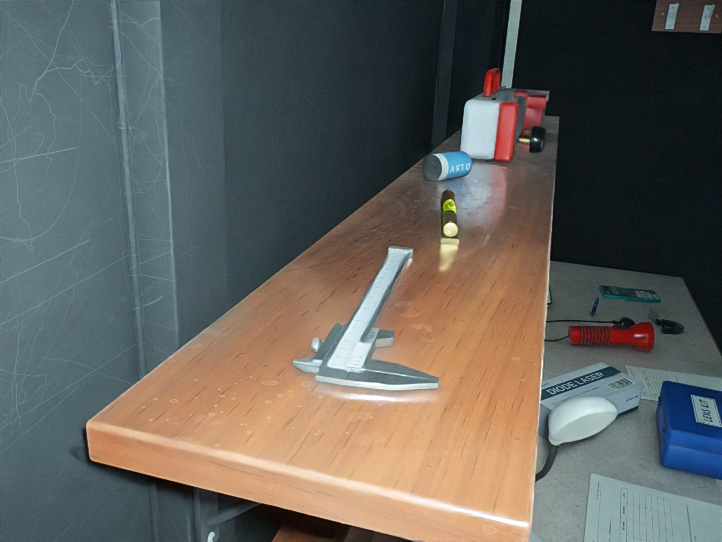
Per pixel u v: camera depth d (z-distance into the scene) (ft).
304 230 2.025
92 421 0.969
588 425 2.312
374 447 0.937
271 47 1.613
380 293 1.458
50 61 0.923
